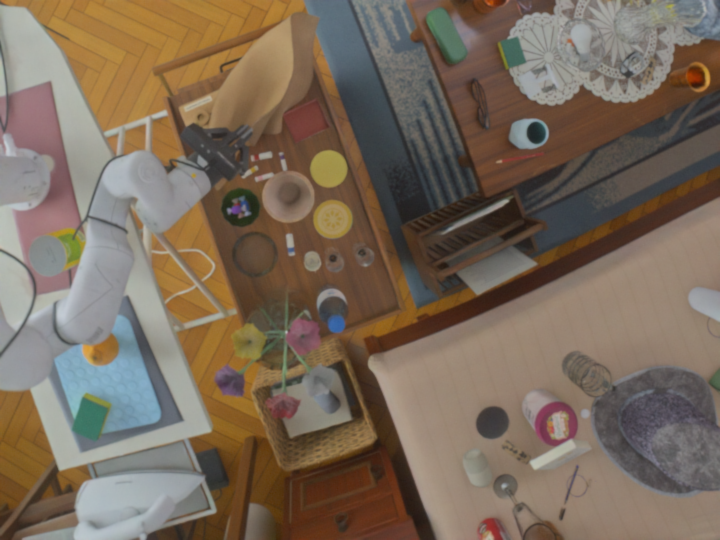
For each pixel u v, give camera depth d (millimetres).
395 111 1784
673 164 1716
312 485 1420
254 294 1142
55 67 977
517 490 1123
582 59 1276
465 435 1151
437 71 1332
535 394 1137
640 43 1314
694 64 1209
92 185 941
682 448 995
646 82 1290
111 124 1815
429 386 1174
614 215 1698
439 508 1130
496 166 1282
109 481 838
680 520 1100
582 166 1730
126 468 866
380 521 1172
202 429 866
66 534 1193
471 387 1169
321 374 786
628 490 1113
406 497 1580
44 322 752
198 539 1578
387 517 1178
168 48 1849
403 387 1178
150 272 917
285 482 1478
